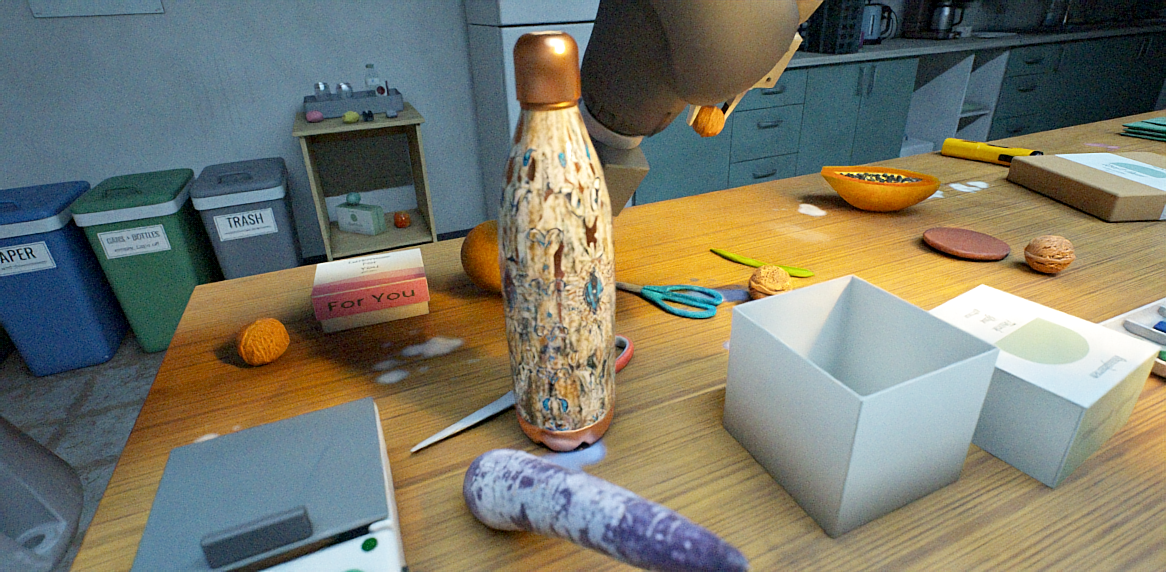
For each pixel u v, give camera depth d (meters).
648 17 0.401
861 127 3.187
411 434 0.433
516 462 0.320
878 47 3.202
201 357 0.540
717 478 0.383
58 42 2.181
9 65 2.150
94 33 2.212
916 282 0.626
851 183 0.799
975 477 0.376
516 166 0.334
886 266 0.664
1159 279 0.612
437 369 0.509
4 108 2.189
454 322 0.583
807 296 0.412
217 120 2.476
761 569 0.321
